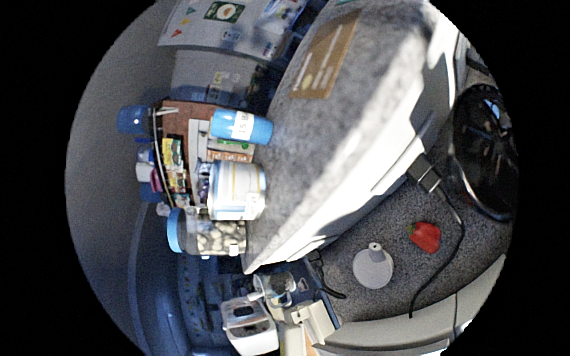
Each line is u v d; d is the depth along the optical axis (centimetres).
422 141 8.3
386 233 17.2
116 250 50.7
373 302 14.9
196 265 335.1
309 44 7.5
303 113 7.6
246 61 201.1
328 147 5.7
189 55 134.9
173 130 85.3
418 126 7.6
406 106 5.7
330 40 5.2
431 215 11.2
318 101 6.4
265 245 11.5
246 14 78.8
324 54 5.8
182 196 117.6
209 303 260.8
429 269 9.2
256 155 16.5
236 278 378.2
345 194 11.3
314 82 6.6
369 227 20.2
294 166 8.1
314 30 6.8
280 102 11.3
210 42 98.8
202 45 96.9
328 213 13.2
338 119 5.2
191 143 99.6
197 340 124.9
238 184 11.1
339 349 7.8
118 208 75.8
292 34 102.9
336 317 20.6
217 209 10.4
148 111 47.7
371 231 19.7
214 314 237.3
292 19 94.1
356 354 5.2
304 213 7.7
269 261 23.8
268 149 12.6
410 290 10.3
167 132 83.2
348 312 18.4
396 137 7.7
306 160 7.1
